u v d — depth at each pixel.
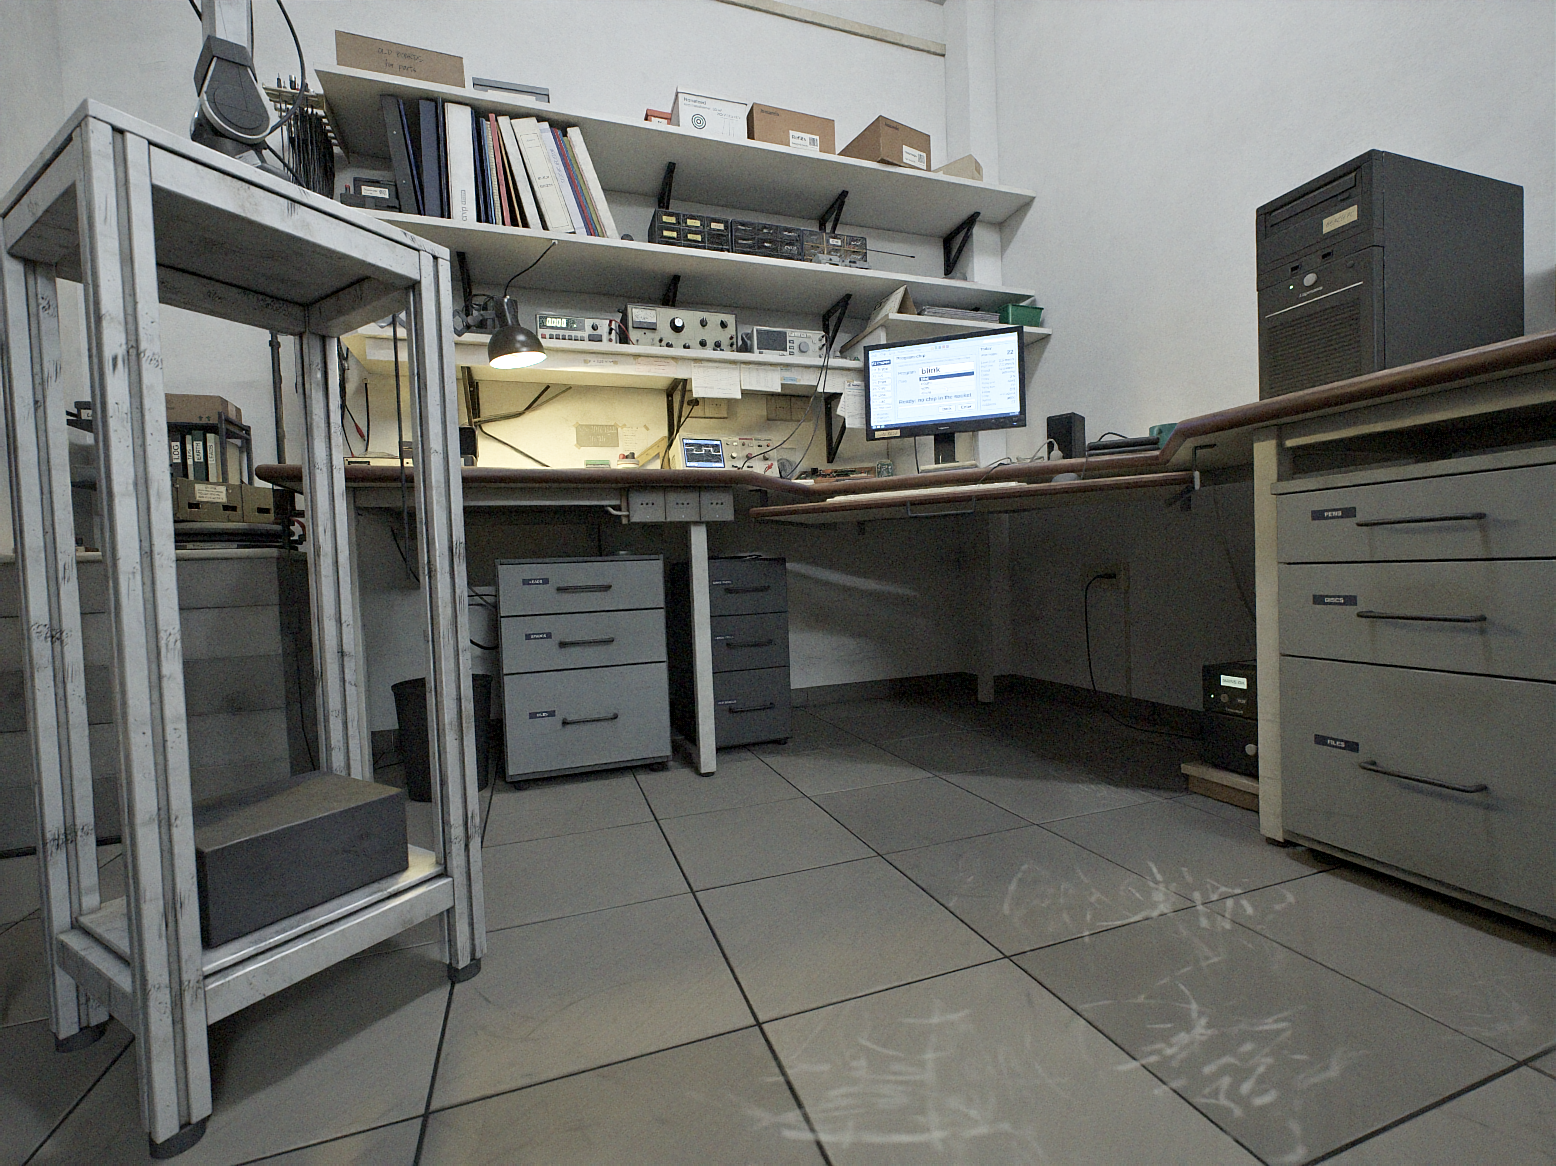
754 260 2.039
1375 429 0.998
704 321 2.029
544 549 2.187
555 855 1.237
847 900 1.028
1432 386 0.897
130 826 0.594
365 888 0.799
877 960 0.868
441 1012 0.797
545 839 1.315
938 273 2.652
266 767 1.465
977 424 2.007
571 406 2.207
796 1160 0.579
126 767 0.592
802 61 2.451
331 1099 0.669
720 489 1.635
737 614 1.866
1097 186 2.128
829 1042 0.721
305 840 0.750
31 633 0.728
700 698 1.663
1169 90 1.879
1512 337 1.157
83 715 0.761
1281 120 1.609
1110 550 2.147
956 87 2.579
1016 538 2.562
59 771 0.744
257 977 0.664
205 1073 0.625
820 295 2.305
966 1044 0.710
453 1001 0.817
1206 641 1.852
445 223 1.762
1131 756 1.710
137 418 0.598
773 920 0.978
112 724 1.378
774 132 2.072
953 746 1.866
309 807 0.792
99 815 1.373
